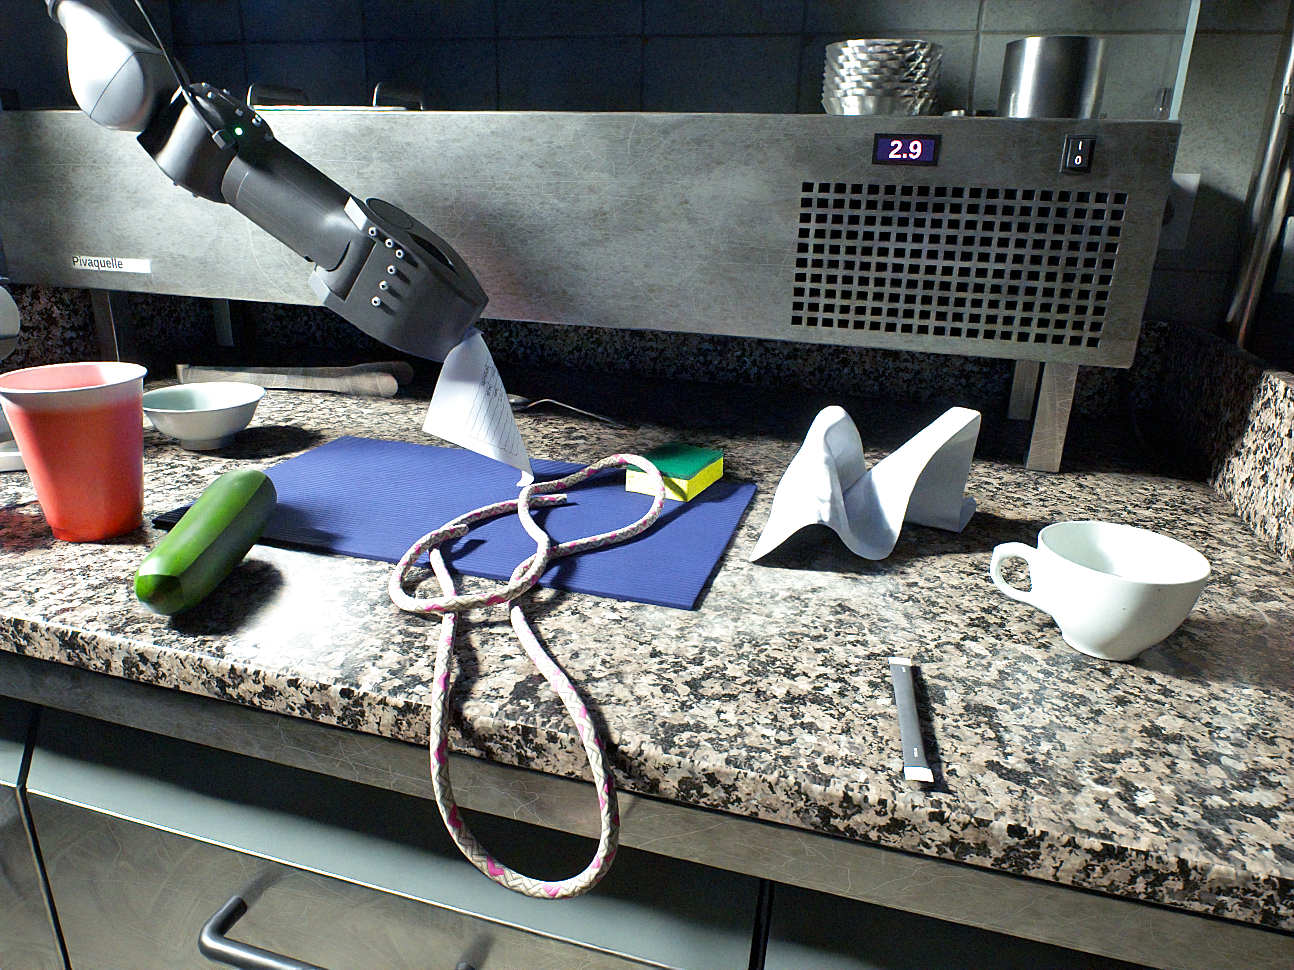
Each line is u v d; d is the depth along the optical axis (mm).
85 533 617
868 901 410
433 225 846
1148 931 374
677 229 781
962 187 719
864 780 396
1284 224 936
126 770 562
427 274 670
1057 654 509
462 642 503
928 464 680
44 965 638
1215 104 946
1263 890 349
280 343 1337
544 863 488
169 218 929
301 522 656
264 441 861
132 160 920
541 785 444
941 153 702
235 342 1312
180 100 667
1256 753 422
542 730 430
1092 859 366
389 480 751
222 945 512
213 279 937
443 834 504
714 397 1089
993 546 660
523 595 561
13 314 804
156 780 555
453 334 699
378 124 830
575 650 498
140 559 595
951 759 412
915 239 755
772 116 730
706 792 411
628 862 477
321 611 533
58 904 607
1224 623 551
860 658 498
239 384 884
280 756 492
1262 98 932
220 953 509
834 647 509
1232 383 790
